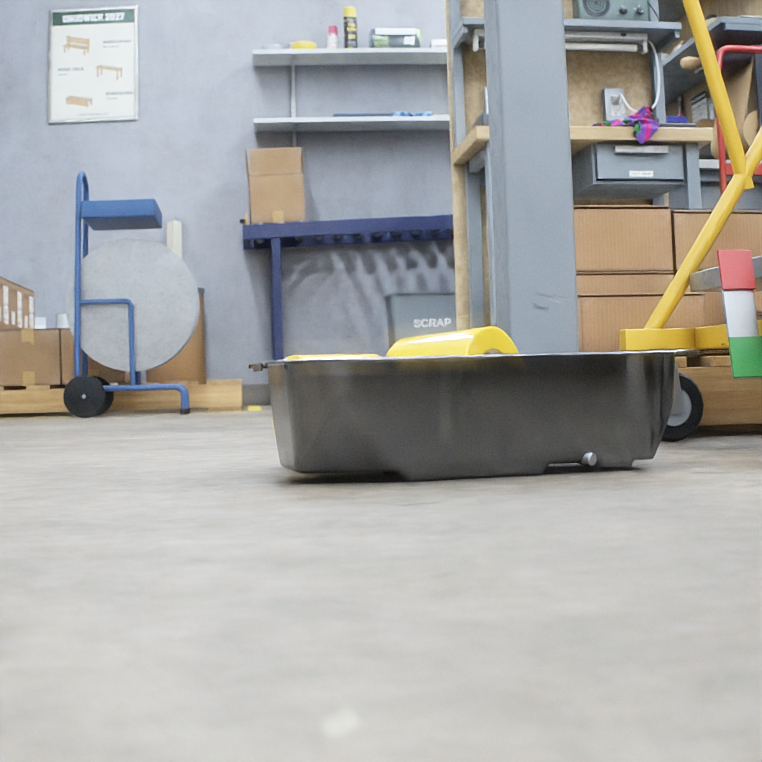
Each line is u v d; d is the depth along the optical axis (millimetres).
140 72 6407
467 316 4643
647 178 4235
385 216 6509
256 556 749
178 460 1756
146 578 669
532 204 1830
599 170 4220
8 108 6349
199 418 4051
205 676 437
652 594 571
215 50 6439
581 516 906
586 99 4684
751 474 1206
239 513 1005
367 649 477
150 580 662
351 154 6496
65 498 1177
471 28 4413
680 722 354
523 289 1828
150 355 4685
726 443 1745
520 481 1233
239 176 6448
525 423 1292
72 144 6377
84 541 838
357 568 690
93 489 1278
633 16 4444
